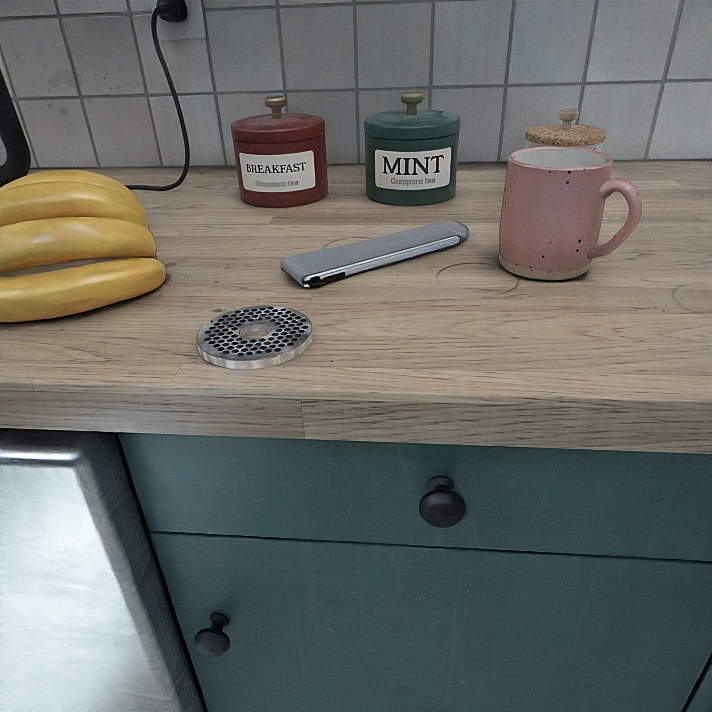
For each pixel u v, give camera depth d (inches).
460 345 15.28
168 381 14.27
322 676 23.39
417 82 30.81
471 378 13.90
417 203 26.05
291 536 18.97
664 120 30.61
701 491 16.21
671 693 21.61
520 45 29.42
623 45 28.98
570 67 29.74
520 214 17.79
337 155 33.27
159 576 21.10
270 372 14.46
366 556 19.13
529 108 30.95
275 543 19.24
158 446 17.37
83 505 16.79
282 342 15.22
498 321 16.36
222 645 20.78
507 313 16.76
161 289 19.13
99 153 34.59
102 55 31.65
